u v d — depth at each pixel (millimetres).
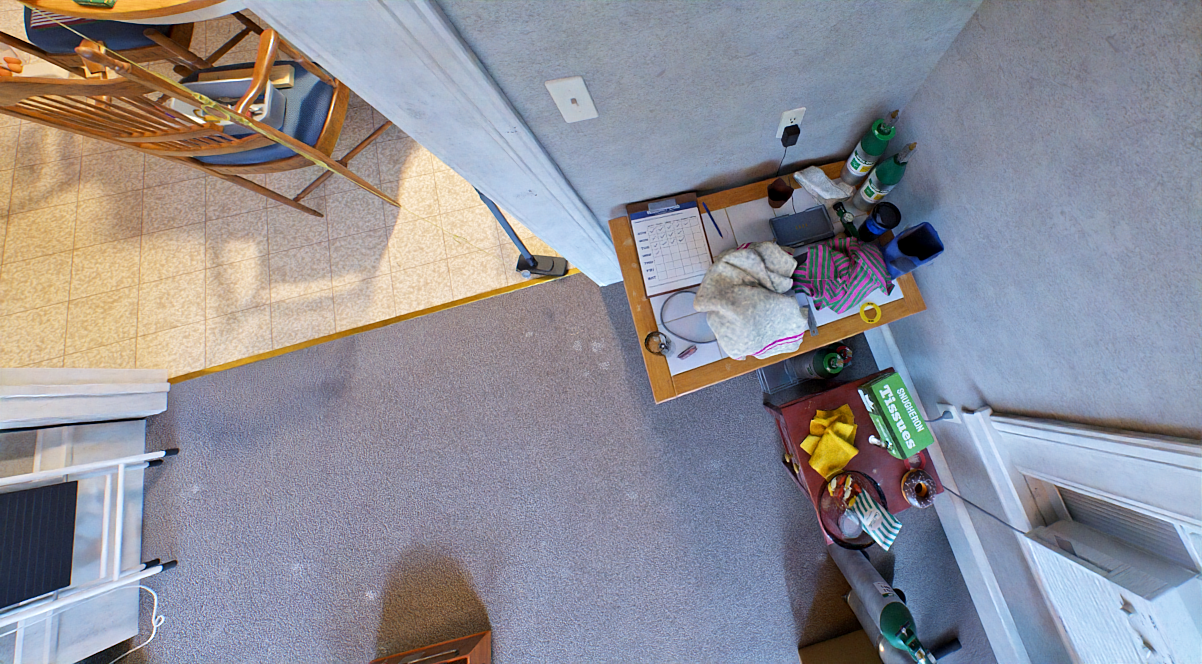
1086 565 916
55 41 1409
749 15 689
